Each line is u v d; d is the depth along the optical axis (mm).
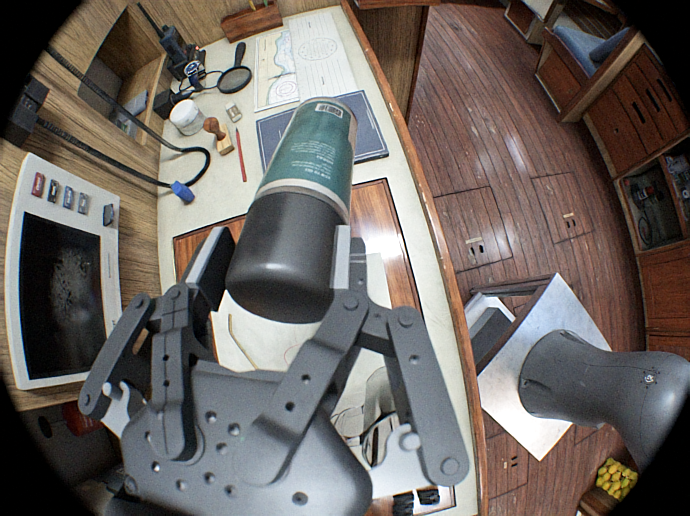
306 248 113
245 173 458
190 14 426
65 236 212
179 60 472
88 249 252
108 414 62
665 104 494
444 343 386
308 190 130
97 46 243
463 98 1353
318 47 493
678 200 626
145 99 448
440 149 1306
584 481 876
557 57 1041
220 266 118
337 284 98
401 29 651
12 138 115
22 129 120
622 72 690
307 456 58
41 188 172
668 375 154
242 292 116
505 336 581
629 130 824
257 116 478
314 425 64
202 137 483
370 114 441
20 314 126
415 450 63
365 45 472
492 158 1279
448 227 1238
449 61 1411
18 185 137
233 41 529
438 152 1304
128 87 486
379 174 437
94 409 57
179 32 465
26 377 110
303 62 487
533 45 1419
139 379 82
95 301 250
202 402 67
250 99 488
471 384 355
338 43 491
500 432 1046
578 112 1165
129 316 85
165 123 504
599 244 1150
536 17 1148
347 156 170
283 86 482
